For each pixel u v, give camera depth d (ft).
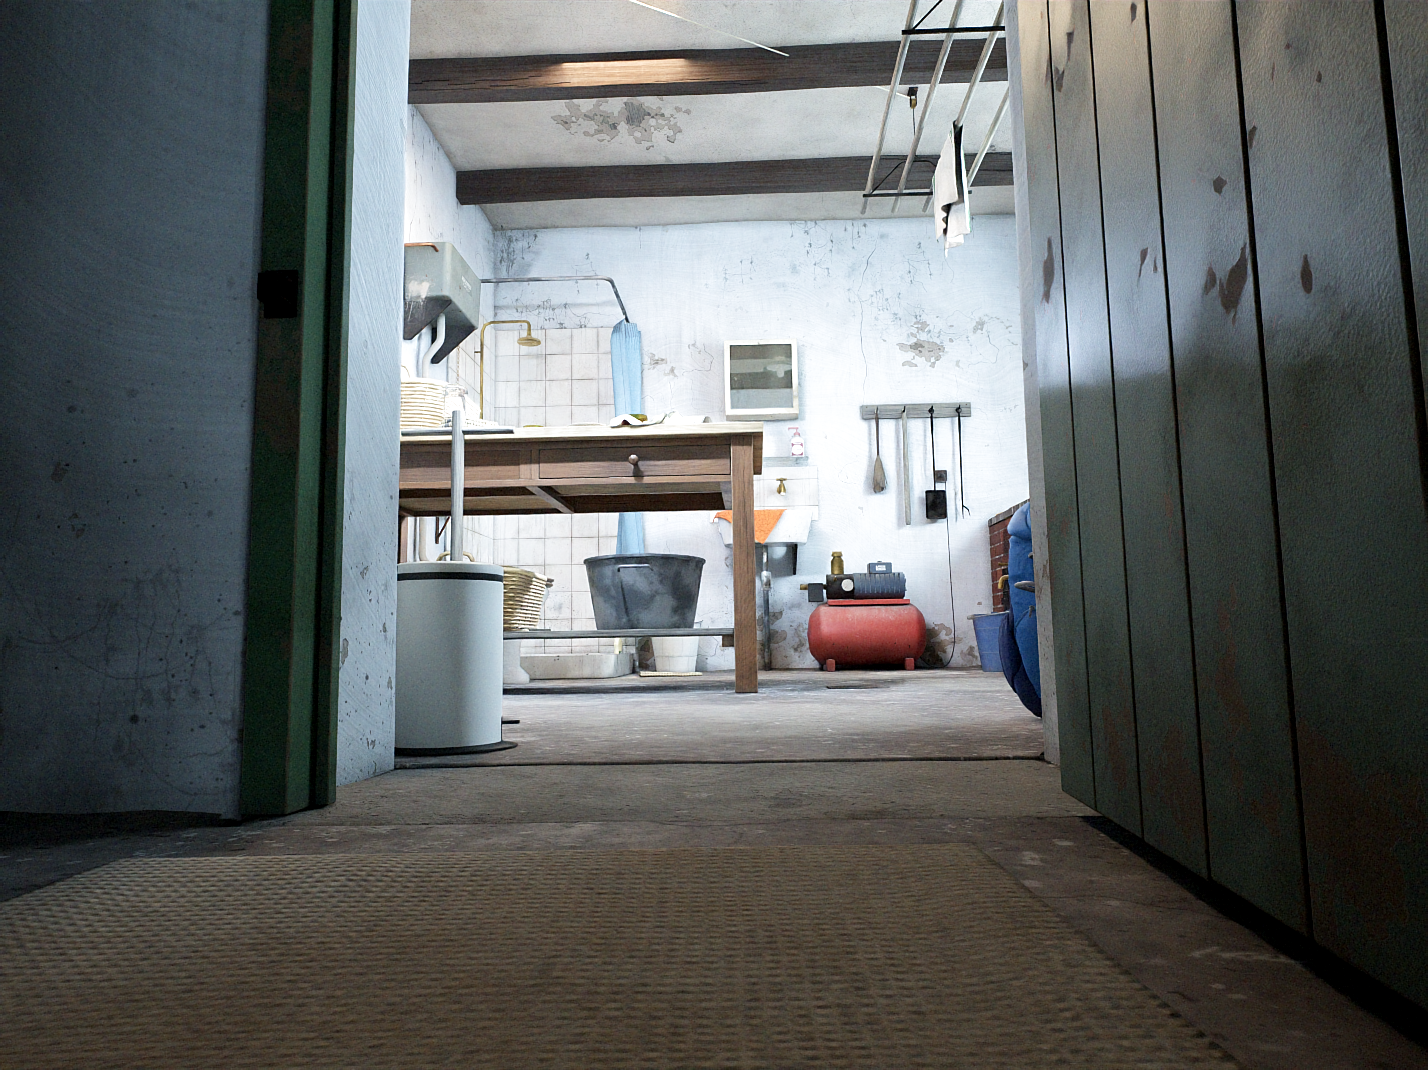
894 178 15.314
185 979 1.381
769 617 16.873
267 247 3.054
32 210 3.094
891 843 2.332
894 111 14.062
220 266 3.053
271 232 3.059
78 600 2.941
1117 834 2.379
